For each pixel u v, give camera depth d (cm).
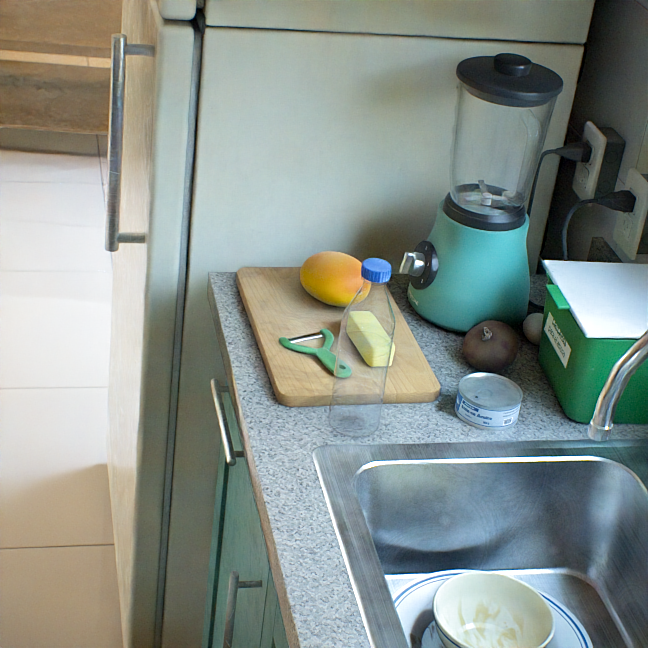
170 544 232.9
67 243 397.0
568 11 196.0
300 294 194.1
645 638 161.9
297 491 156.4
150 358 212.7
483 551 172.4
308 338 183.1
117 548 265.9
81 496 294.7
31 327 353.6
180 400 218.0
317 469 160.4
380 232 209.0
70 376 335.5
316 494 156.3
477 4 192.8
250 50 189.8
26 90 452.6
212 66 189.9
